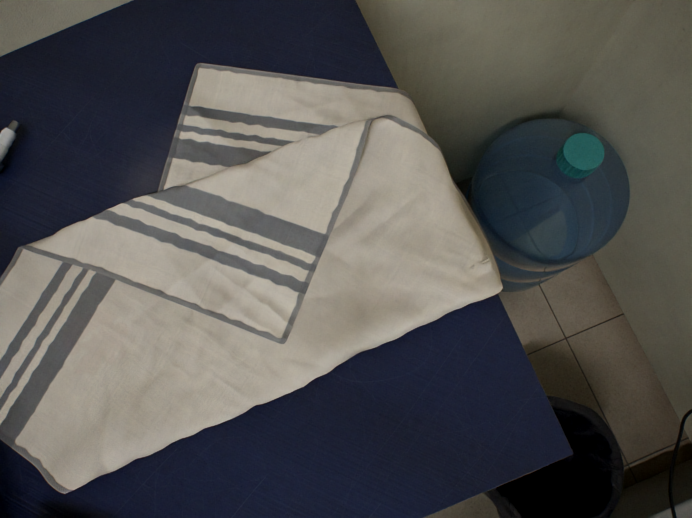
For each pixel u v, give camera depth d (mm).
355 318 327
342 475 314
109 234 353
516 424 312
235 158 365
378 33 577
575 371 1121
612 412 1097
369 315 325
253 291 340
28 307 353
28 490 327
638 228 955
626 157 904
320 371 320
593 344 1131
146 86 386
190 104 378
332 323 330
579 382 1116
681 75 704
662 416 1086
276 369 325
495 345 324
